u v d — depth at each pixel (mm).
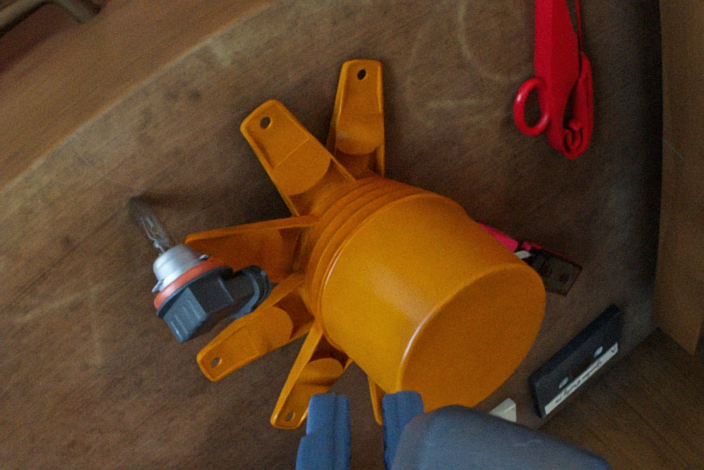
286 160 236
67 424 295
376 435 436
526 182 328
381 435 439
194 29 203
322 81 230
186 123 218
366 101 242
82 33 257
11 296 233
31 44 285
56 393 279
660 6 242
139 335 281
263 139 227
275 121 223
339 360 308
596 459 56
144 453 336
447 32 235
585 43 268
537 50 259
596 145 332
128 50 221
